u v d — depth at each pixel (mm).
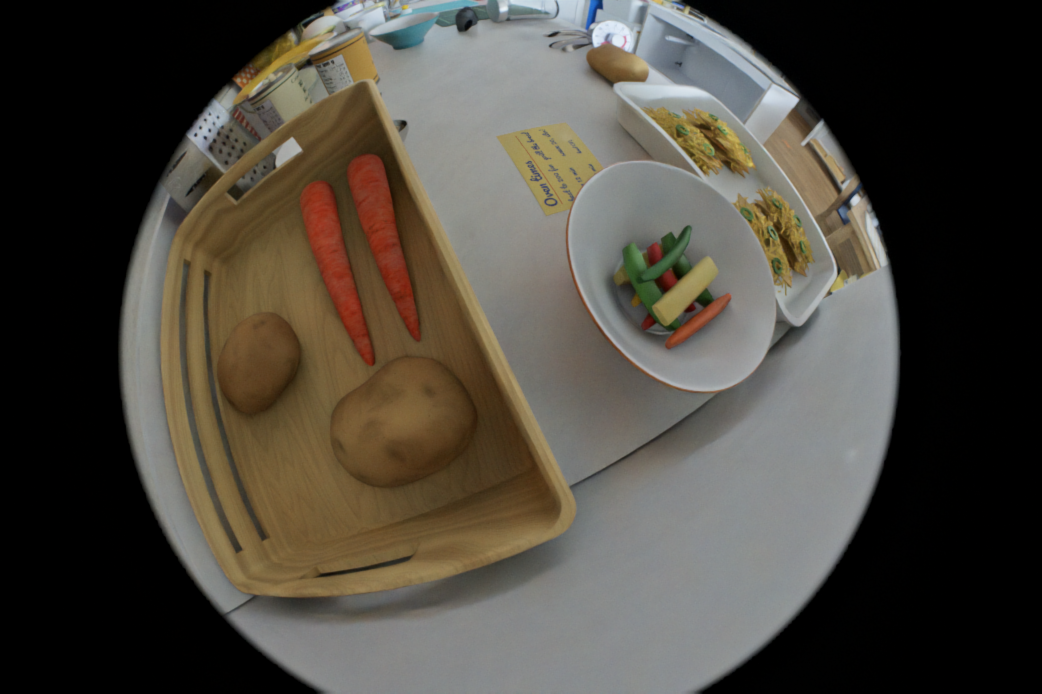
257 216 192
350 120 166
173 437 95
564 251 216
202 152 100
